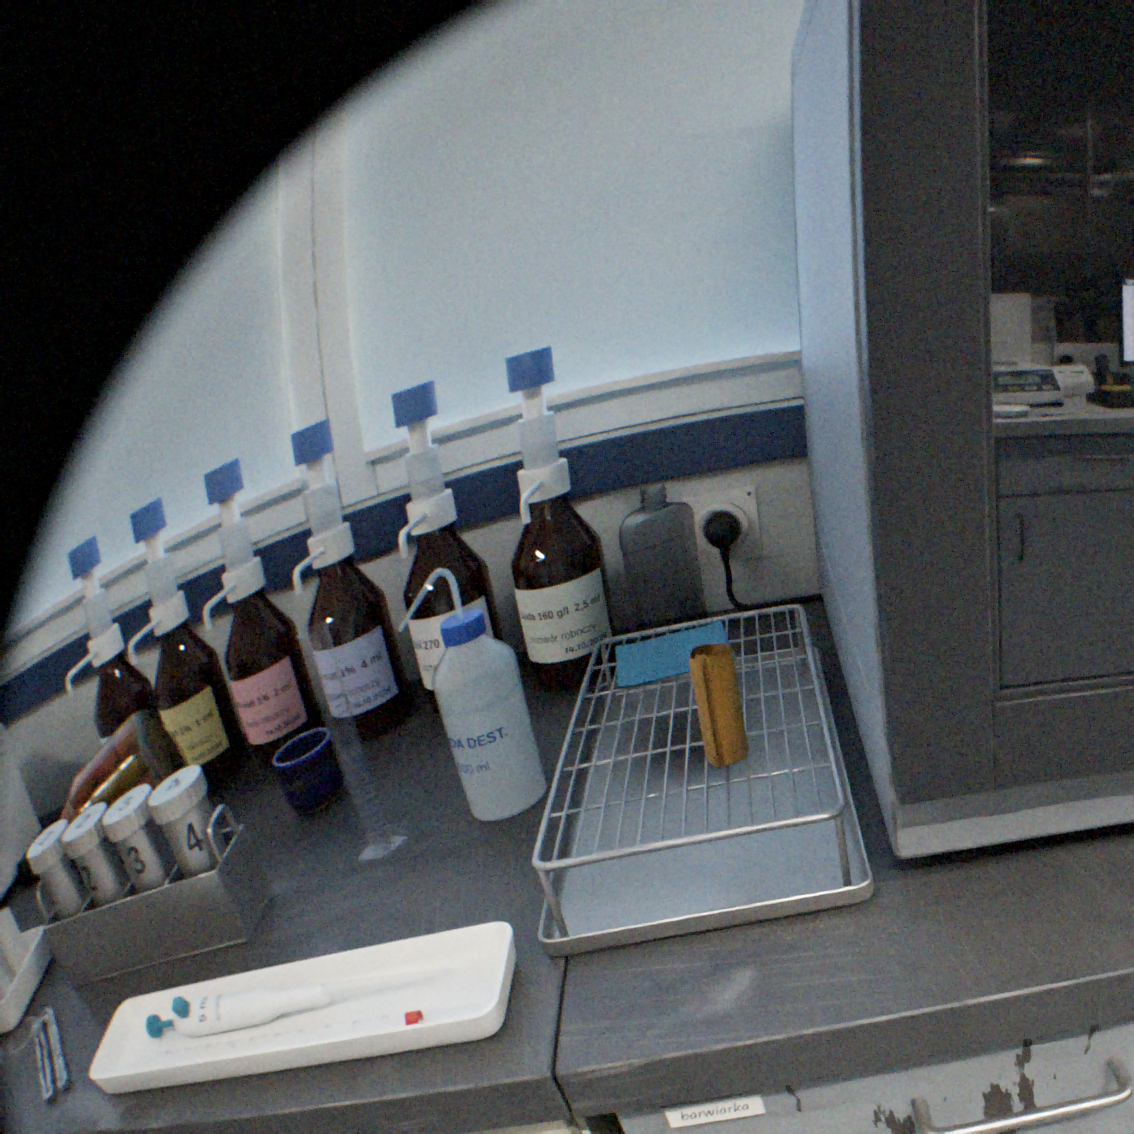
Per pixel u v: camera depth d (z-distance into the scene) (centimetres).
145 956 53.7
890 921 58.8
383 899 61.3
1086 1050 61.9
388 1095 46.3
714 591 102.7
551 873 60.7
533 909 60.1
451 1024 48.1
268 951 56.3
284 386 71.5
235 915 55.6
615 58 62.1
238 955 55.9
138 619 74.3
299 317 67.7
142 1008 48.3
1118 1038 62.0
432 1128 48.3
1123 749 55.7
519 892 61.7
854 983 54.4
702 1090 51.9
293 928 58.6
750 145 74.6
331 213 61.1
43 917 60.0
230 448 72.4
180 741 73.7
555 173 69.5
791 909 58.6
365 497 85.2
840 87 34.0
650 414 92.2
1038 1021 55.5
